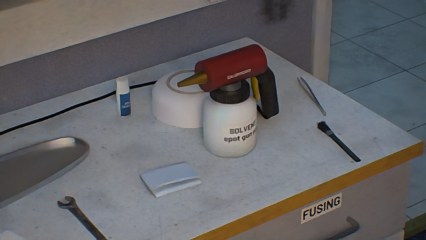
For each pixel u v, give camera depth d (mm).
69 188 1734
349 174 1768
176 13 2036
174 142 1858
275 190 1724
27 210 1680
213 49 2178
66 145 1846
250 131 1799
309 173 1767
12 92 1957
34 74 1969
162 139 1867
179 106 1885
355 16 4365
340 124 1908
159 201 1699
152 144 1852
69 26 1903
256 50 1774
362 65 3979
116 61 2069
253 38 2261
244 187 1732
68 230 1632
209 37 2186
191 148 1840
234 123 1773
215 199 1703
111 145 1851
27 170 1777
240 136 1789
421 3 4475
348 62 4001
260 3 2230
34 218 1661
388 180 1863
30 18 1848
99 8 1925
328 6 2337
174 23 2115
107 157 1816
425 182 3283
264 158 1809
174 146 1846
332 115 1936
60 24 1890
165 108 1899
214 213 1669
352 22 4314
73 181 1752
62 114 1947
